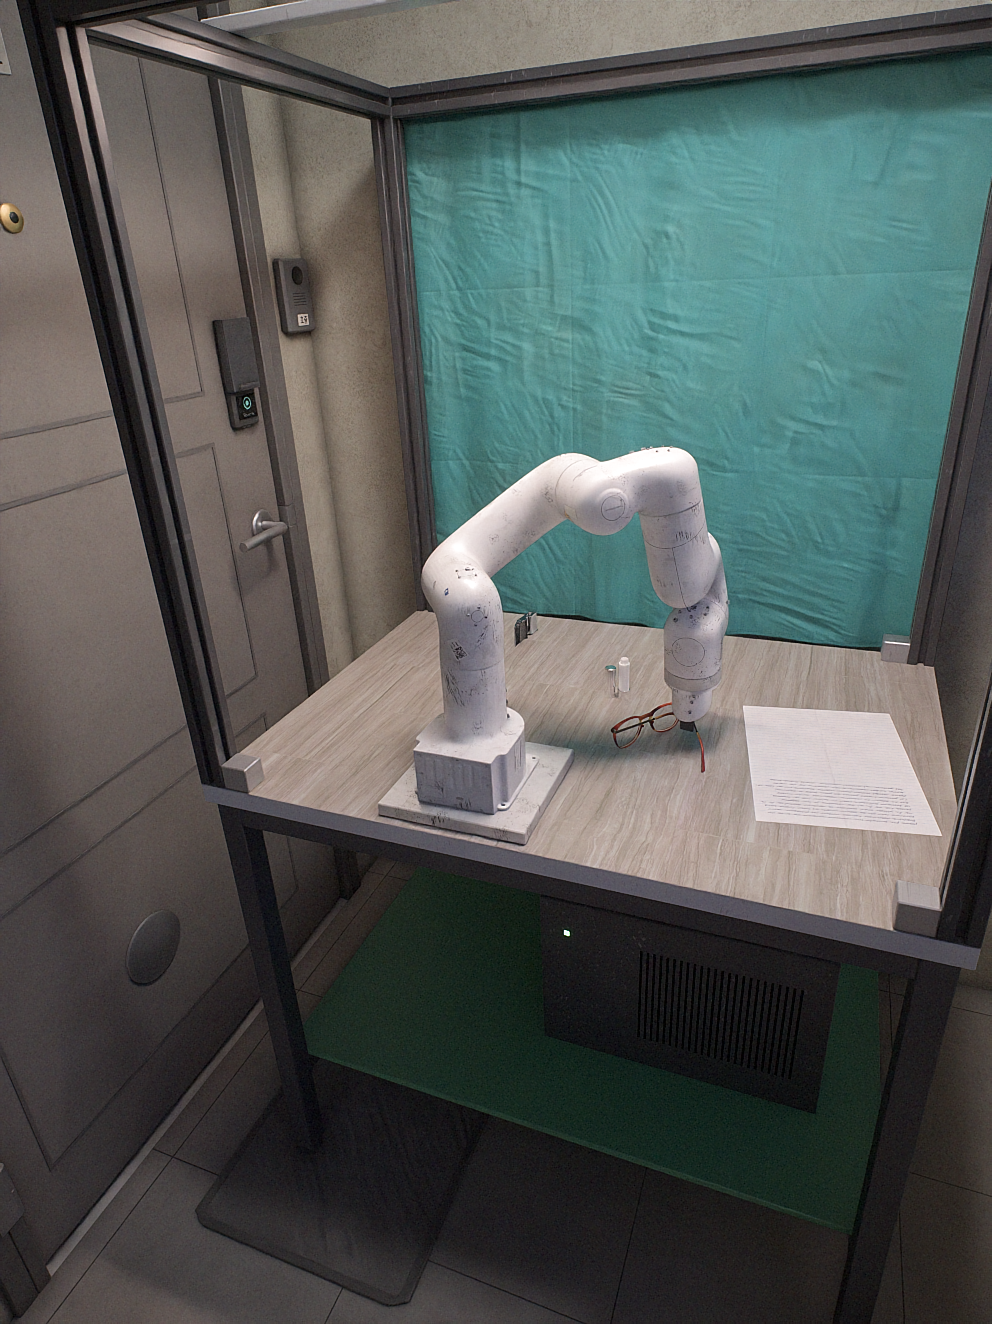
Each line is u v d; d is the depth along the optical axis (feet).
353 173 4.960
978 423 3.927
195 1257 4.352
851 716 4.030
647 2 4.100
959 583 4.684
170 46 2.942
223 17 3.181
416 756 3.351
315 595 5.827
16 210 3.475
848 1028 4.564
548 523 3.546
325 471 5.835
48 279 3.675
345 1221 4.469
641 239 4.304
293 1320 4.068
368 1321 4.050
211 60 3.128
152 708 4.564
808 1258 4.217
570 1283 4.162
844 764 3.654
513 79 4.048
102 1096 4.548
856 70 3.688
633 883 3.067
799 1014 3.888
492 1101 4.259
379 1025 4.723
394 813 3.428
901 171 3.785
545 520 3.526
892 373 4.123
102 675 4.213
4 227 3.456
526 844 3.246
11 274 3.511
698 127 3.997
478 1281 4.189
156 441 3.134
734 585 4.844
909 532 4.405
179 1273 4.285
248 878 3.956
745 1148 3.974
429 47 4.533
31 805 3.907
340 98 3.899
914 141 3.725
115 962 4.524
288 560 5.572
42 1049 4.131
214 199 4.559
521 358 4.768
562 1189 4.588
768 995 3.911
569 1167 4.699
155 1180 4.738
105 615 4.187
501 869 3.327
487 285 4.671
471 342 4.862
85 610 4.068
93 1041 4.441
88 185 2.704
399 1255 4.303
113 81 3.870
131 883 4.568
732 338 4.301
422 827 3.376
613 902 3.183
